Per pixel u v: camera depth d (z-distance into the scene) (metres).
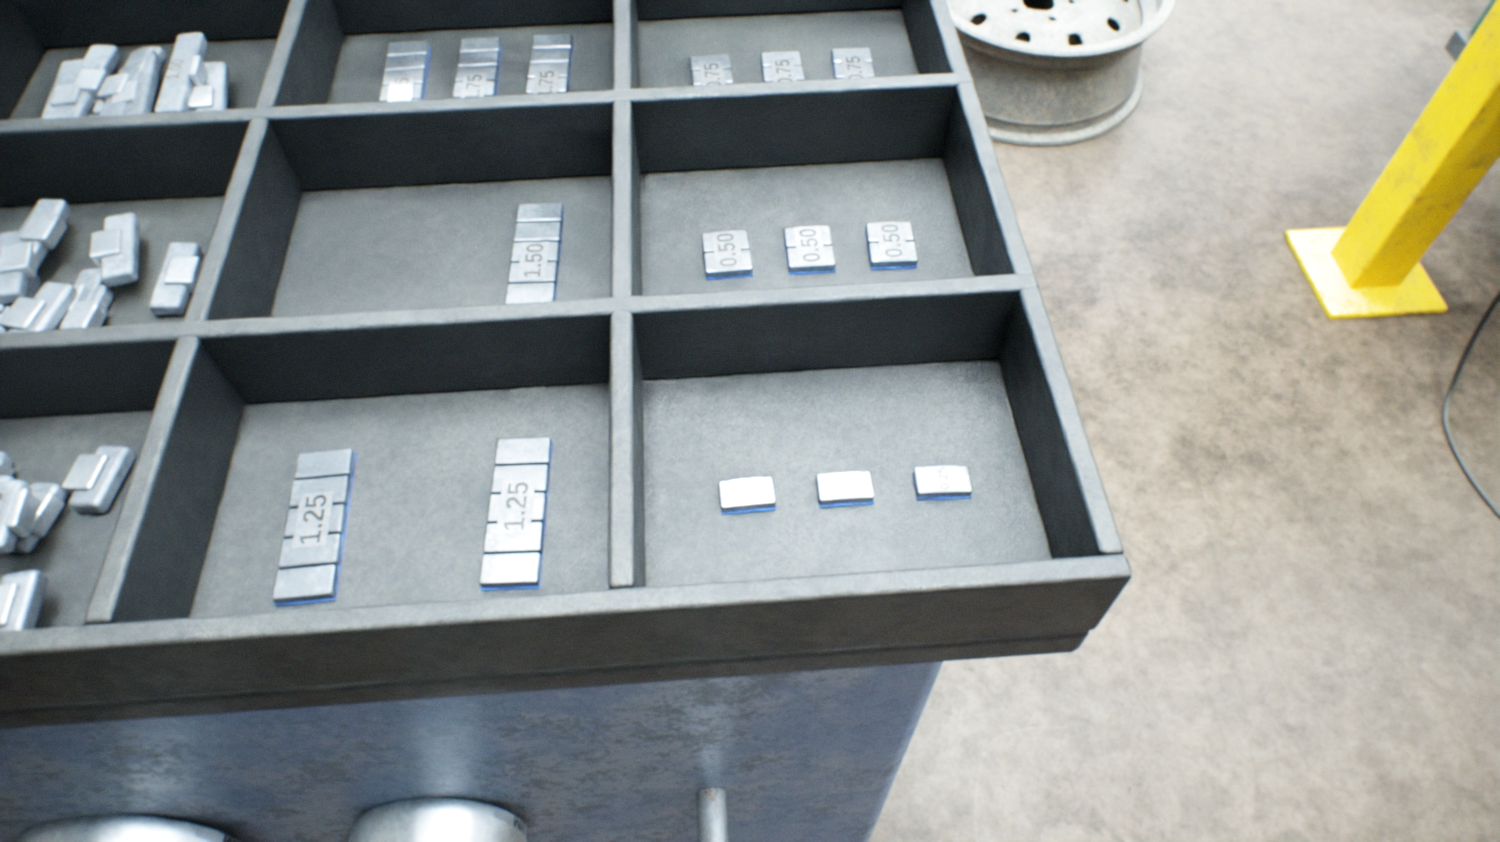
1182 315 1.508
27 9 0.478
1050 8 1.954
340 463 0.349
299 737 0.400
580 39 0.499
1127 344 1.476
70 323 0.381
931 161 0.445
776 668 0.322
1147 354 1.465
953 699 1.170
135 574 0.292
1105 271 1.561
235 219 0.370
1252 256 1.578
